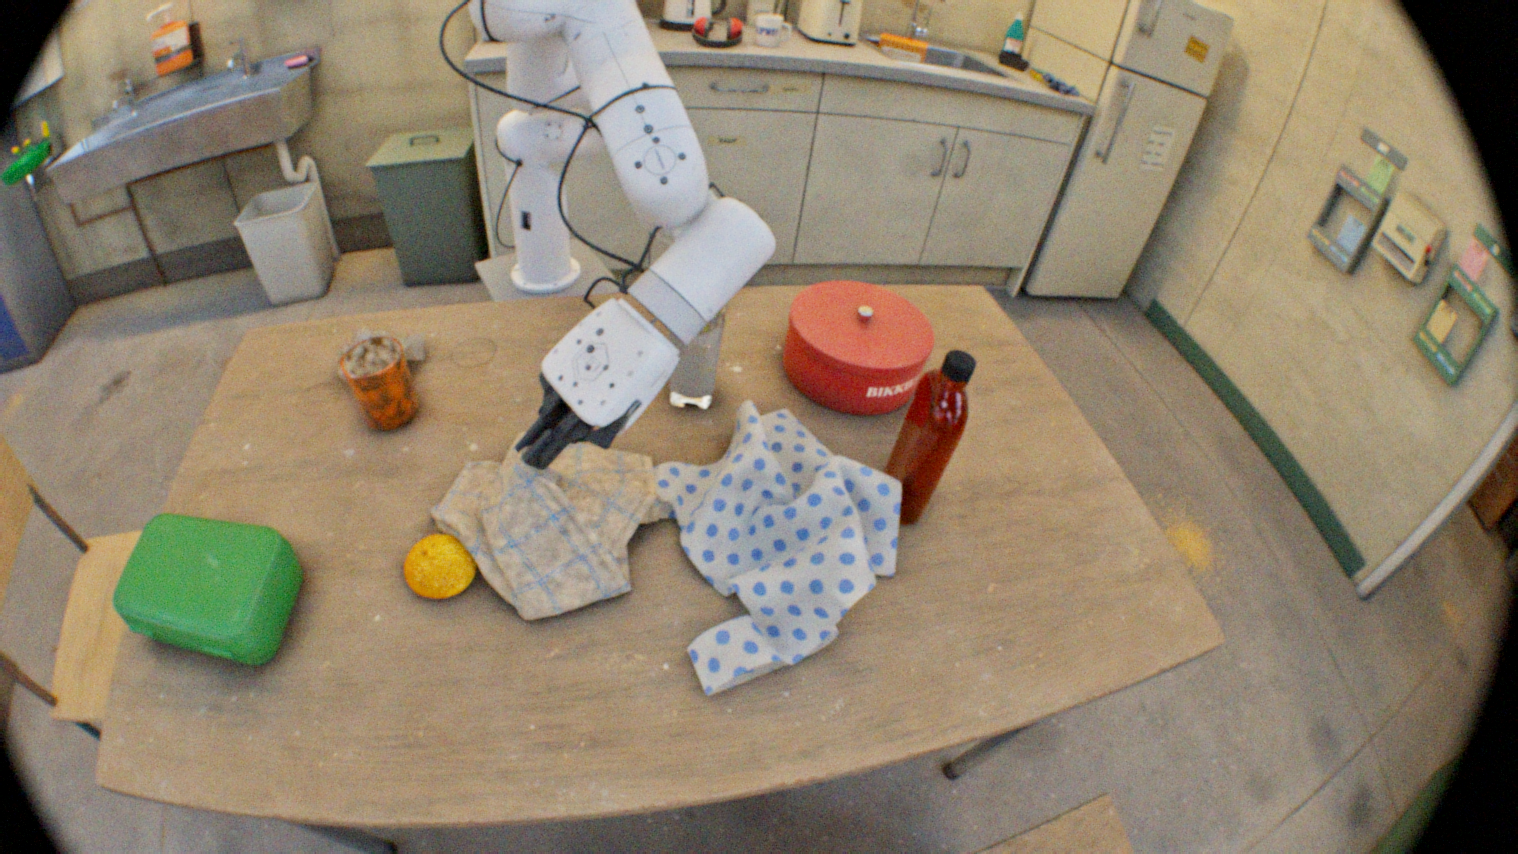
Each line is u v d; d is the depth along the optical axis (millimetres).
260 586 484
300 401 743
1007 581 655
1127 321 2537
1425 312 1204
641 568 630
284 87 1500
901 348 786
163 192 1845
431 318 888
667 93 487
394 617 556
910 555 671
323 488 651
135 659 456
